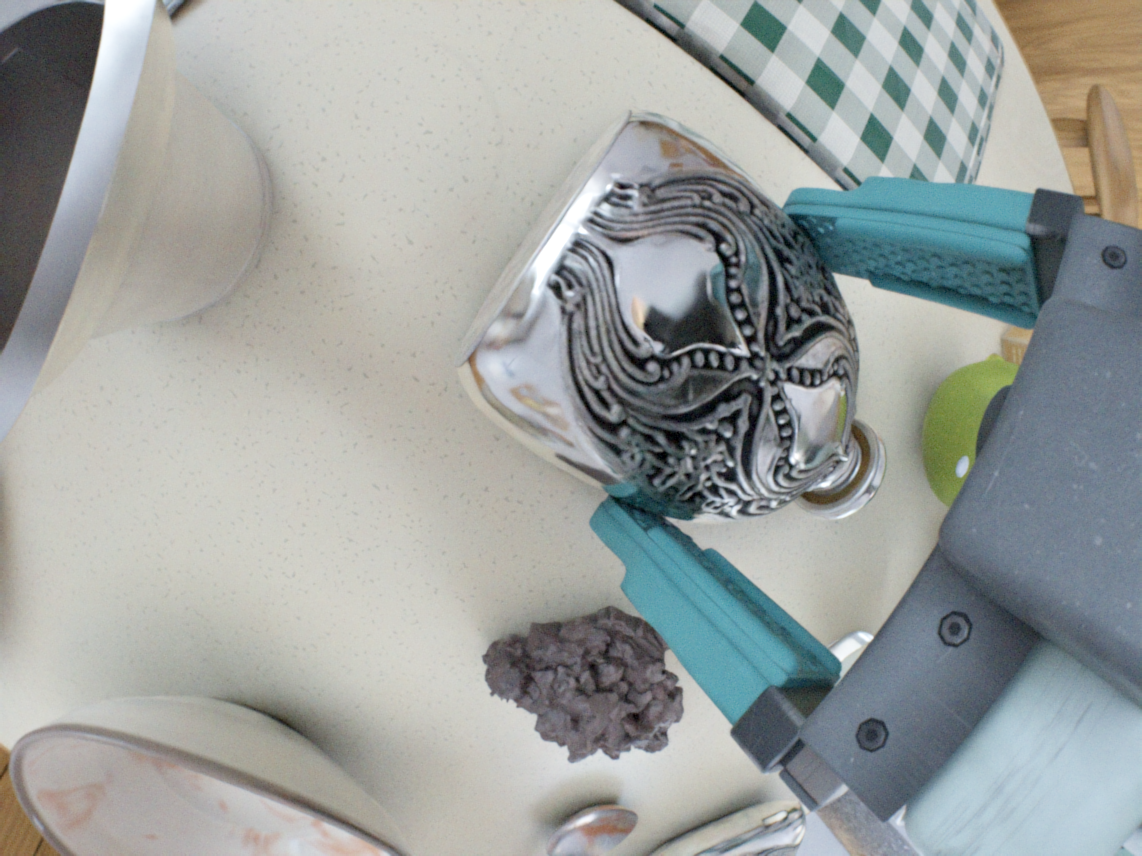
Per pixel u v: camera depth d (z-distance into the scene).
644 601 0.104
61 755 0.079
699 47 0.122
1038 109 0.178
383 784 0.163
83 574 0.108
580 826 0.203
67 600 0.107
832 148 0.142
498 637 0.158
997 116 0.168
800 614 0.201
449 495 0.140
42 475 0.097
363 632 0.144
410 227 0.118
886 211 0.092
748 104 0.133
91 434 0.102
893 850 0.939
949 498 0.170
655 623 0.100
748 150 0.138
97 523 0.108
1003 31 0.157
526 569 0.154
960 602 0.050
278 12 0.088
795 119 0.136
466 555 0.147
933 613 0.053
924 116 0.149
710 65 0.126
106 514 0.108
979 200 0.073
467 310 0.128
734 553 0.178
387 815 0.117
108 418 0.103
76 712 0.074
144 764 0.116
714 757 0.216
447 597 0.149
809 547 0.190
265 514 0.125
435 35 0.104
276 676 0.138
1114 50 0.437
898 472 0.197
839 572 0.202
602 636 0.141
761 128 0.137
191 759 0.075
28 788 0.061
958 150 0.159
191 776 0.124
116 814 0.096
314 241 0.111
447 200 0.119
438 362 0.130
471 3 0.103
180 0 0.073
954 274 0.090
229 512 0.122
